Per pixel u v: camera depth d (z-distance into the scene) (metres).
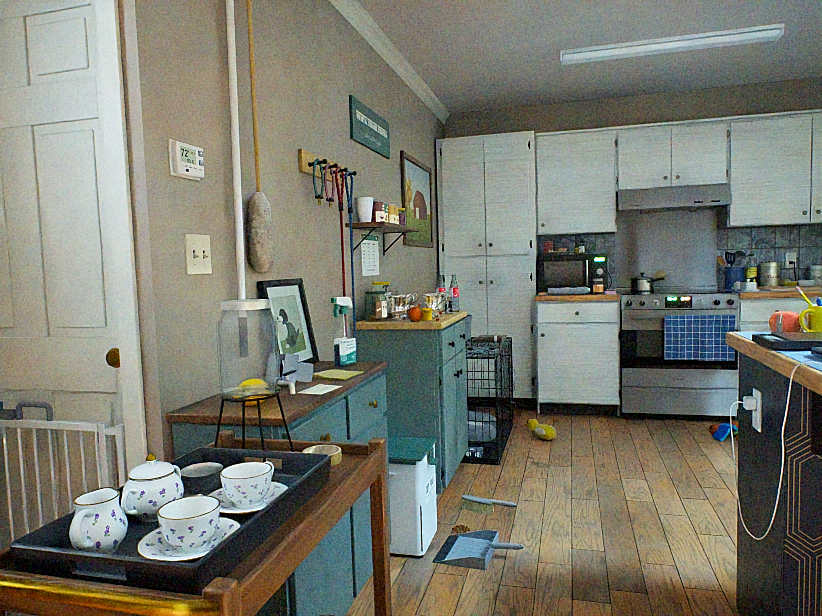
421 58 3.735
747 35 3.400
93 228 1.697
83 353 1.737
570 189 4.605
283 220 2.241
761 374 1.691
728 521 2.628
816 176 4.166
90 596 0.675
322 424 1.710
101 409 1.741
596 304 4.331
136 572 0.786
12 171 1.752
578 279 4.496
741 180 4.291
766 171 4.244
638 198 4.380
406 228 3.168
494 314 4.693
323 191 2.463
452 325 3.064
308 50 2.472
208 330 1.770
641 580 2.169
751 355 1.680
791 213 4.225
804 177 4.186
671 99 4.661
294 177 2.334
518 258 4.609
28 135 1.726
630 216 4.796
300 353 2.232
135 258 1.544
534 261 4.598
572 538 2.514
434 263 4.718
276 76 2.199
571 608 2.008
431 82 4.233
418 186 4.195
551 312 4.420
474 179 4.648
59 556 0.817
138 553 0.900
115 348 1.640
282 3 2.251
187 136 1.683
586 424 4.251
